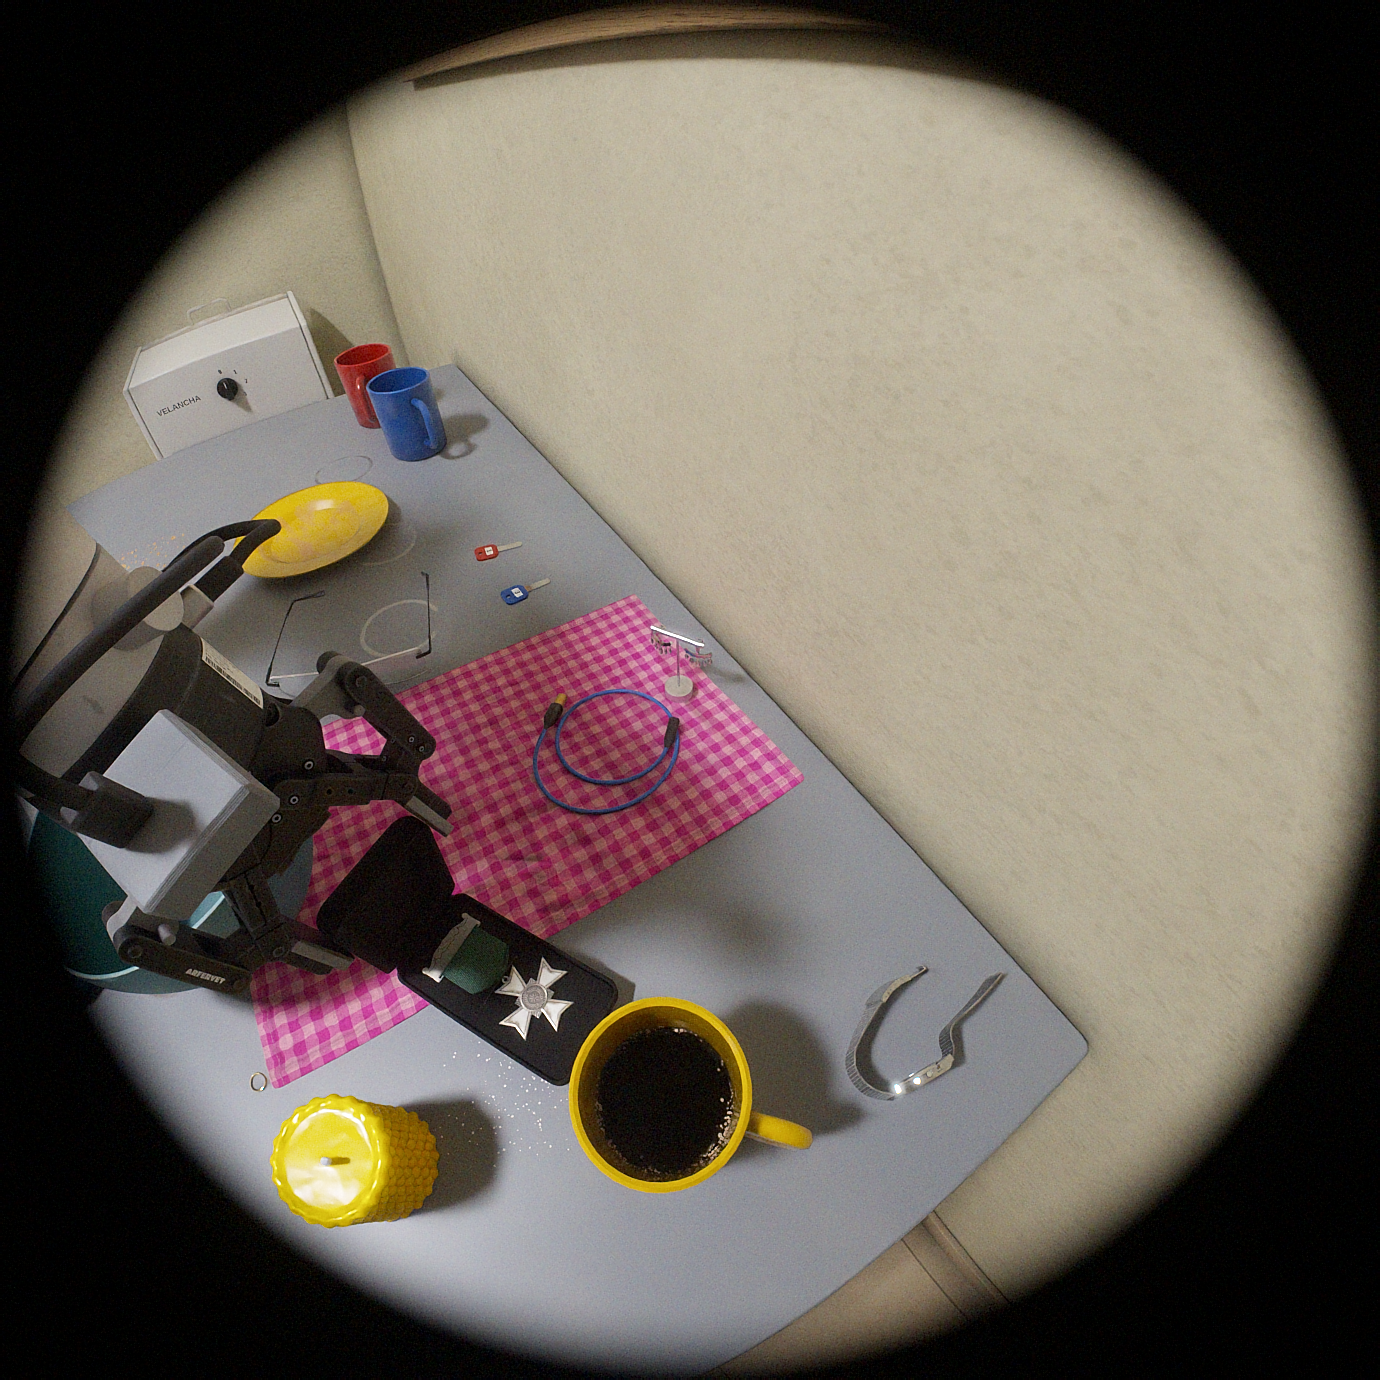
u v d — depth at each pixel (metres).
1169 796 0.239
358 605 0.580
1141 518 0.204
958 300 0.226
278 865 0.219
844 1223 0.283
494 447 0.775
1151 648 0.221
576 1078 0.250
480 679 0.519
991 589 0.278
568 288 0.507
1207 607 0.196
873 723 0.407
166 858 0.115
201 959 0.199
